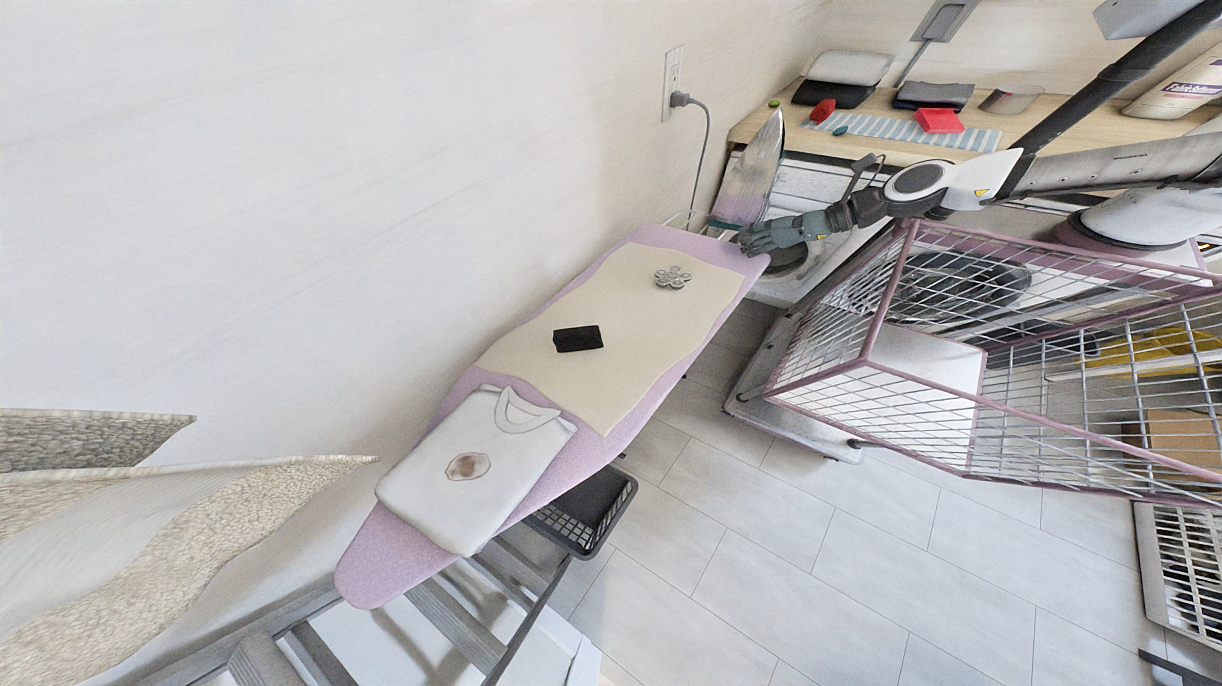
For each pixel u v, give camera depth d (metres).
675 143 0.659
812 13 0.826
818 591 0.900
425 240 0.342
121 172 0.174
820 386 0.771
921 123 0.774
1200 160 0.250
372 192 0.275
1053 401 1.176
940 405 0.724
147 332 0.218
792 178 0.897
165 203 0.192
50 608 0.114
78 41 0.145
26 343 0.183
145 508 0.125
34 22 0.136
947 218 0.637
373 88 0.235
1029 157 0.310
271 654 0.400
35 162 0.154
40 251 0.169
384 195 0.284
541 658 0.743
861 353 0.429
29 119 0.147
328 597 0.518
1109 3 0.358
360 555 0.341
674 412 1.249
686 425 1.214
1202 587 0.773
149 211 0.189
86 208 0.172
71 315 0.189
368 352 0.370
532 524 0.857
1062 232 0.574
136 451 0.120
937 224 0.578
